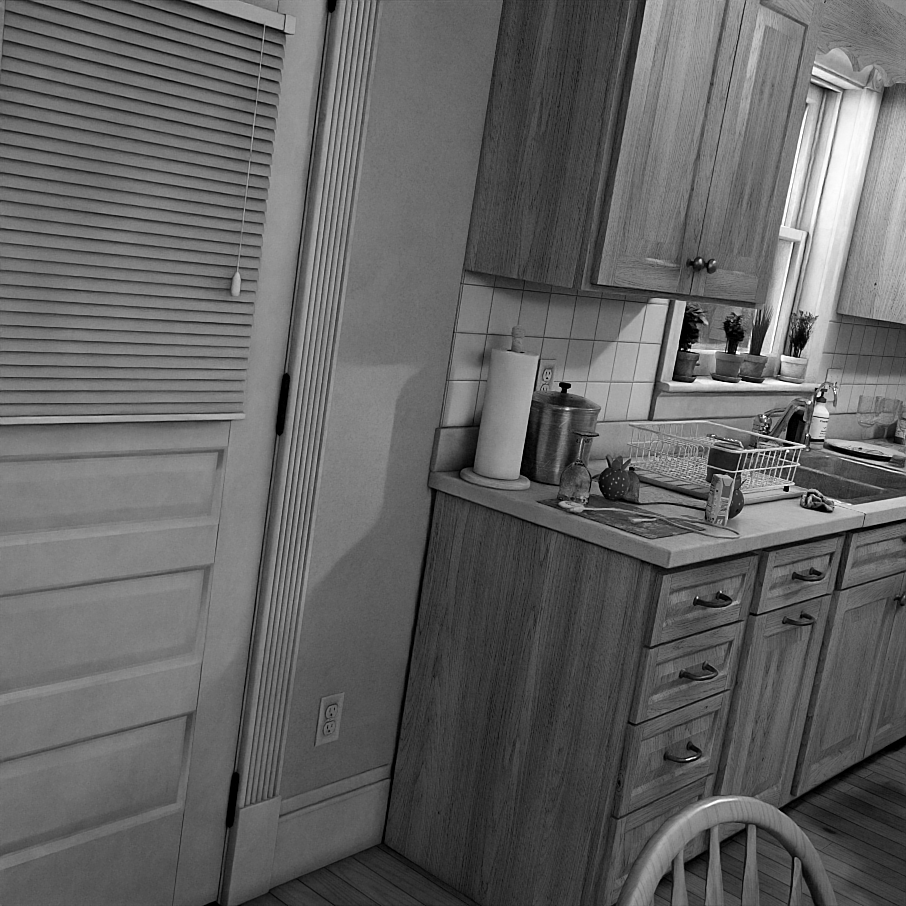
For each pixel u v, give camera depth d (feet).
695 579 7.963
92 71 5.986
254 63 6.715
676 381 11.005
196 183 6.590
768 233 9.441
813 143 12.873
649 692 7.847
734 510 8.537
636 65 7.623
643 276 8.257
